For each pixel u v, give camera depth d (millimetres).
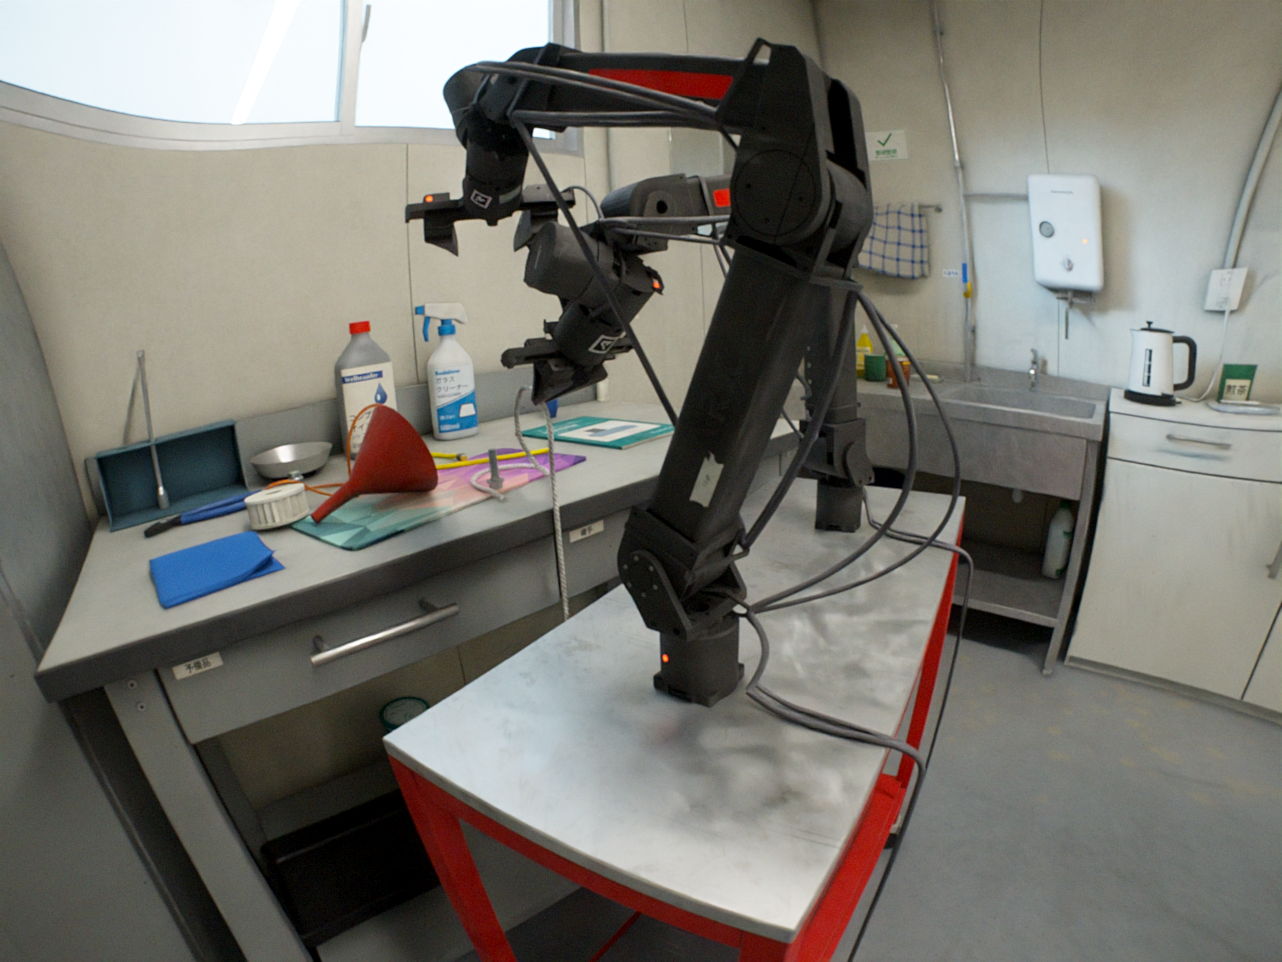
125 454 726
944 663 1728
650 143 1509
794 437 1061
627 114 329
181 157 740
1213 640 1198
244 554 554
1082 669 1520
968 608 2040
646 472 837
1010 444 1524
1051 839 950
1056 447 1420
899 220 2000
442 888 843
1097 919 782
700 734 411
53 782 410
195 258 805
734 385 363
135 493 746
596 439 1030
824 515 775
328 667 559
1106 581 1424
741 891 270
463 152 1146
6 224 615
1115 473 1361
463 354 1107
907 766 991
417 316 1156
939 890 907
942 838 1047
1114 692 1365
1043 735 1286
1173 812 953
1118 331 1578
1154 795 996
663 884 280
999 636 1820
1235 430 1094
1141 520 1316
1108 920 779
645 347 1620
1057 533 1715
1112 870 857
